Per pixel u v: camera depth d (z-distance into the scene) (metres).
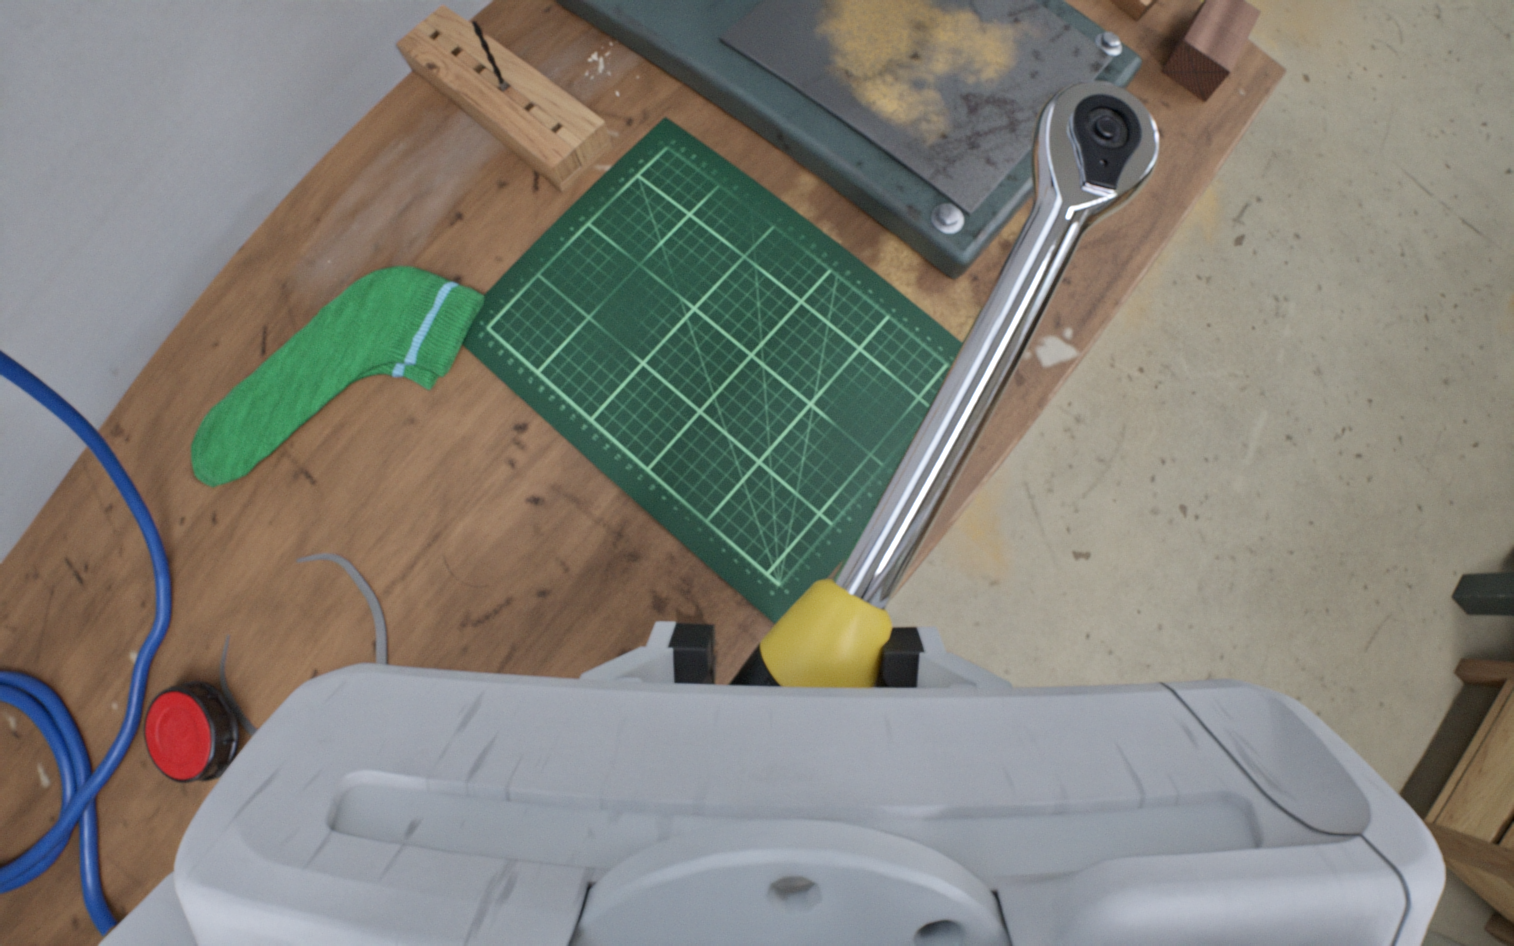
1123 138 0.172
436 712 0.134
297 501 0.504
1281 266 1.423
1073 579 1.336
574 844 0.106
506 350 0.515
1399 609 1.317
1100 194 0.174
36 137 0.394
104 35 0.388
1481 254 1.432
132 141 0.449
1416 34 1.522
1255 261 1.424
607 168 0.537
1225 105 0.547
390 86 0.630
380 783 0.116
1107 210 0.177
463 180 0.537
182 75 0.447
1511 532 1.337
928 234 0.493
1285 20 1.523
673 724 0.134
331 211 0.536
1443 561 1.330
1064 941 0.079
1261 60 0.555
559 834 0.108
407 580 0.496
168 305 0.581
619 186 0.531
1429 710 1.286
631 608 0.493
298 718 0.128
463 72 0.512
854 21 0.510
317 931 0.084
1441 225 1.443
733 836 0.087
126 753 0.478
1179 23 0.559
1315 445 1.367
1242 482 1.358
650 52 0.532
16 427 0.510
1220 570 1.334
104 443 0.420
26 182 0.406
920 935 0.089
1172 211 0.531
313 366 0.501
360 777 0.116
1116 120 0.173
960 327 0.518
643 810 0.114
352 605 0.494
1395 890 0.074
